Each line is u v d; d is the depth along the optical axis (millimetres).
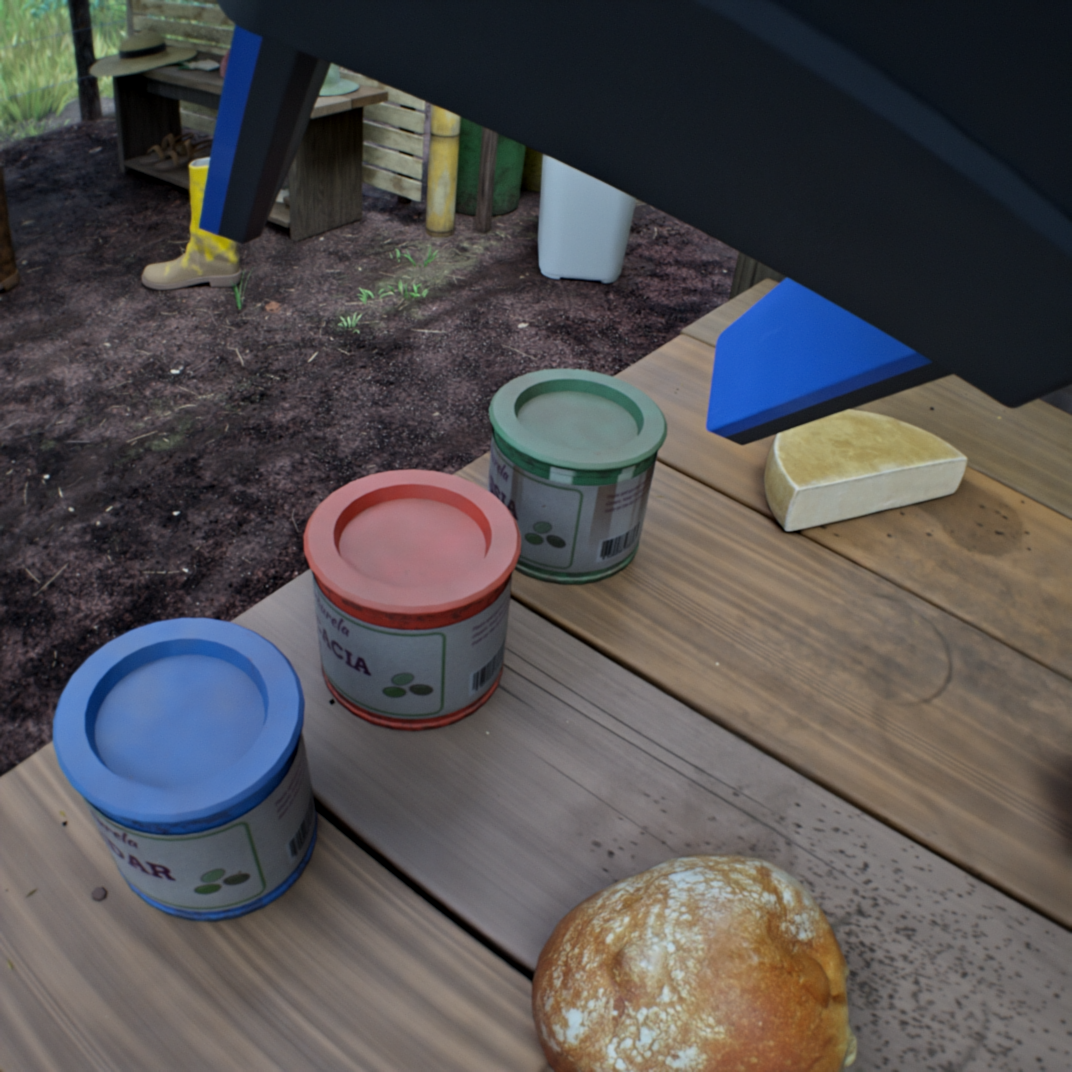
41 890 289
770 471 495
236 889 284
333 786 343
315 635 401
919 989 294
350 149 2657
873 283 82
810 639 429
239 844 269
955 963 303
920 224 73
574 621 424
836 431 518
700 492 510
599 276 2606
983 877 335
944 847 344
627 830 341
